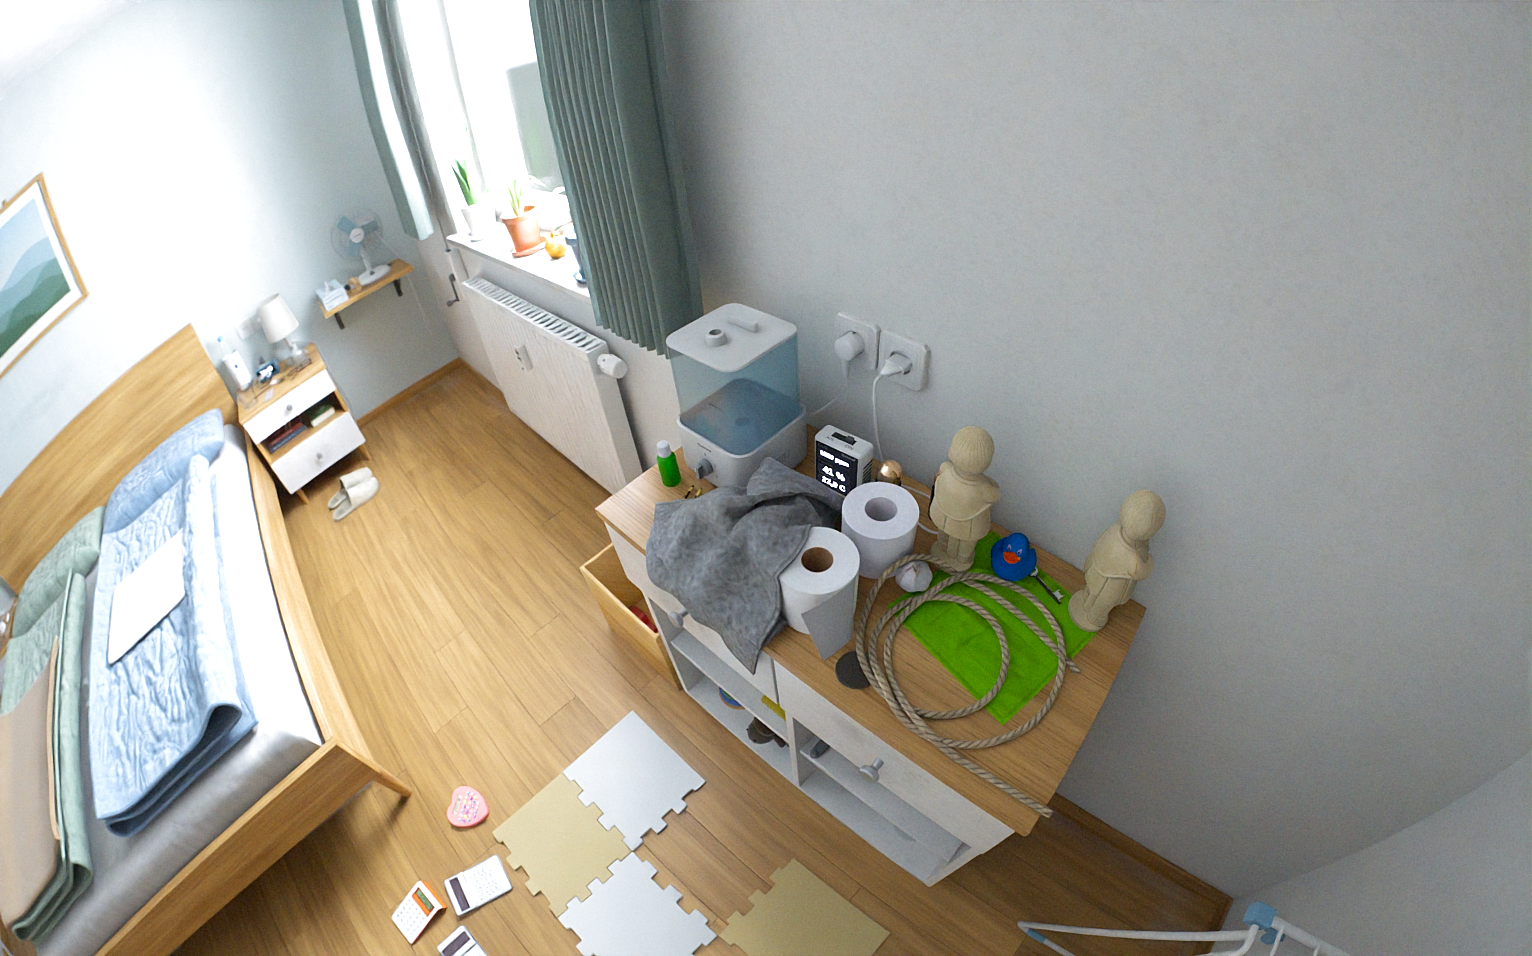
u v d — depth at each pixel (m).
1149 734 0.904
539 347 1.615
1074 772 1.139
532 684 1.580
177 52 0.994
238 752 0.889
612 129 0.759
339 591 1.826
